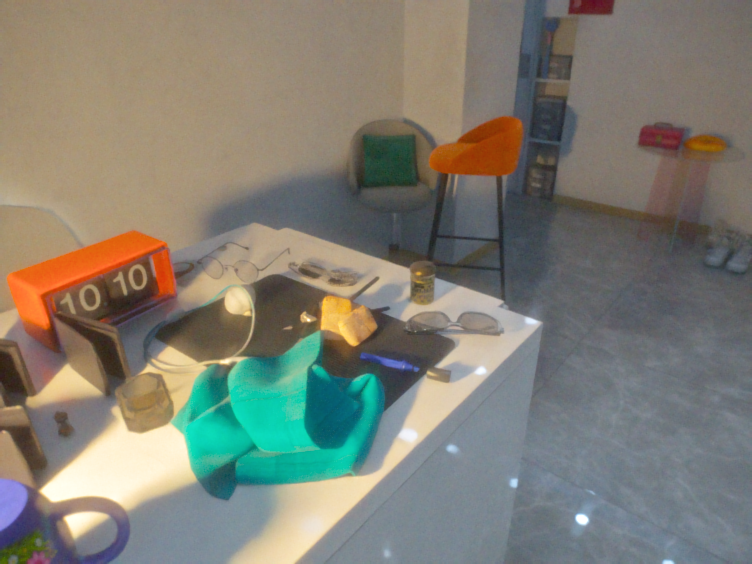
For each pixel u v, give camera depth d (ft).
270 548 1.593
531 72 12.612
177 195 6.334
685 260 10.412
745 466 5.734
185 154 6.260
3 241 4.871
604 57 11.578
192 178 6.425
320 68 7.494
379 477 1.837
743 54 10.055
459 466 2.389
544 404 6.656
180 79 5.942
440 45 8.339
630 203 12.356
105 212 5.718
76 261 2.578
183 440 1.993
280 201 7.639
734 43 10.080
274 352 2.484
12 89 4.748
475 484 2.643
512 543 4.924
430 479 2.169
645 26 10.885
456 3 7.925
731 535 4.985
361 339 2.517
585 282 9.590
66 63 5.019
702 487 5.485
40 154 5.070
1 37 4.580
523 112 13.114
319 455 1.872
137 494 1.770
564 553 4.829
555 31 12.693
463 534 2.732
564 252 10.758
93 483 1.811
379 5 8.036
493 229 10.695
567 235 11.555
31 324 2.500
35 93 4.893
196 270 3.279
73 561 1.357
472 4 7.885
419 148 8.575
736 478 5.588
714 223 11.399
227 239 3.718
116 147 5.610
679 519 5.143
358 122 8.432
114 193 5.735
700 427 6.271
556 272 9.952
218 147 6.582
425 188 8.361
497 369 2.406
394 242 8.785
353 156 8.213
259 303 2.893
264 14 6.536
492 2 8.290
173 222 6.397
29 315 2.468
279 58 6.902
